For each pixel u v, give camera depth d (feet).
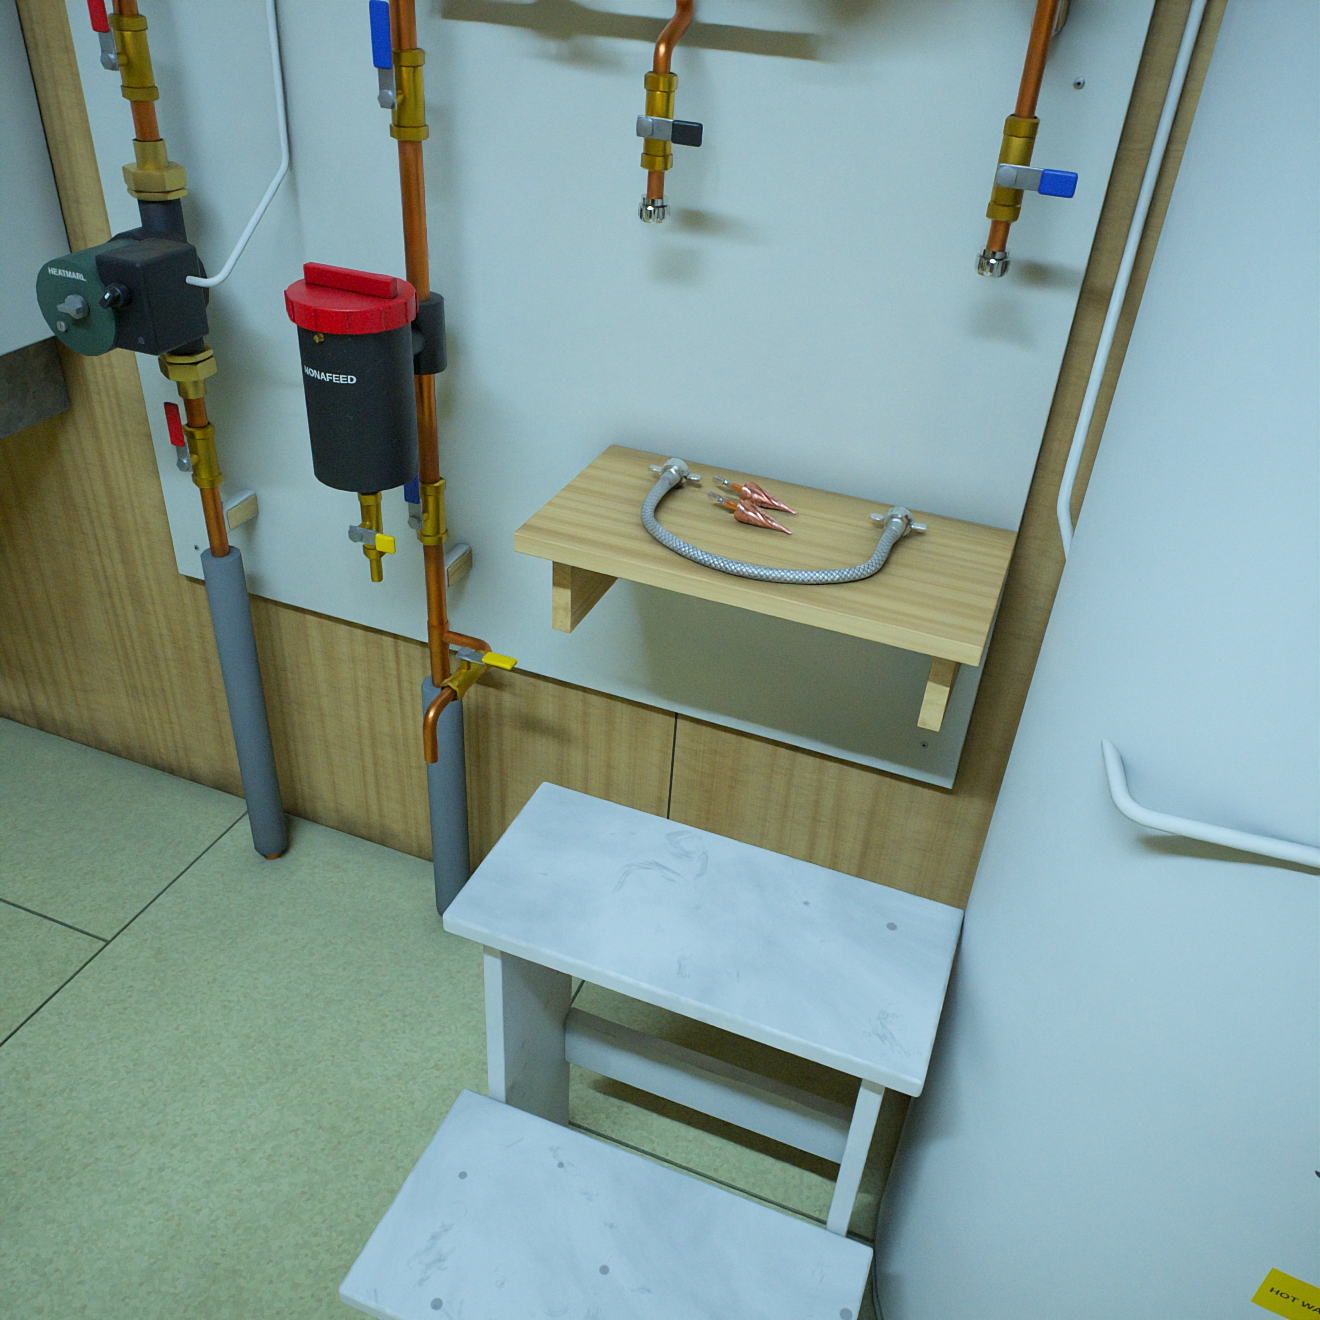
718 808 4.762
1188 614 2.030
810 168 3.310
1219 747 2.019
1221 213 1.898
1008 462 3.532
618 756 4.818
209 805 5.845
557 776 5.008
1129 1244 2.560
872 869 4.626
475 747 5.103
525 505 4.270
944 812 4.356
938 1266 3.285
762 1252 3.269
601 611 4.391
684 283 3.619
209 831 5.692
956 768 4.167
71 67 4.100
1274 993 2.076
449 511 4.414
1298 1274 2.304
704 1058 3.909
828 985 3.021
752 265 3.512
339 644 5.086
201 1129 4.378
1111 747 2.270
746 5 3.157
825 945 3.134
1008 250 3.018
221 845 5.618
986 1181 2.959
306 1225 4.098
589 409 3.969
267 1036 4.736
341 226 3.960
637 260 3.637
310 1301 3.885
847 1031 2.904
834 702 4.213
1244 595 1.913
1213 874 2.098
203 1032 4.734
